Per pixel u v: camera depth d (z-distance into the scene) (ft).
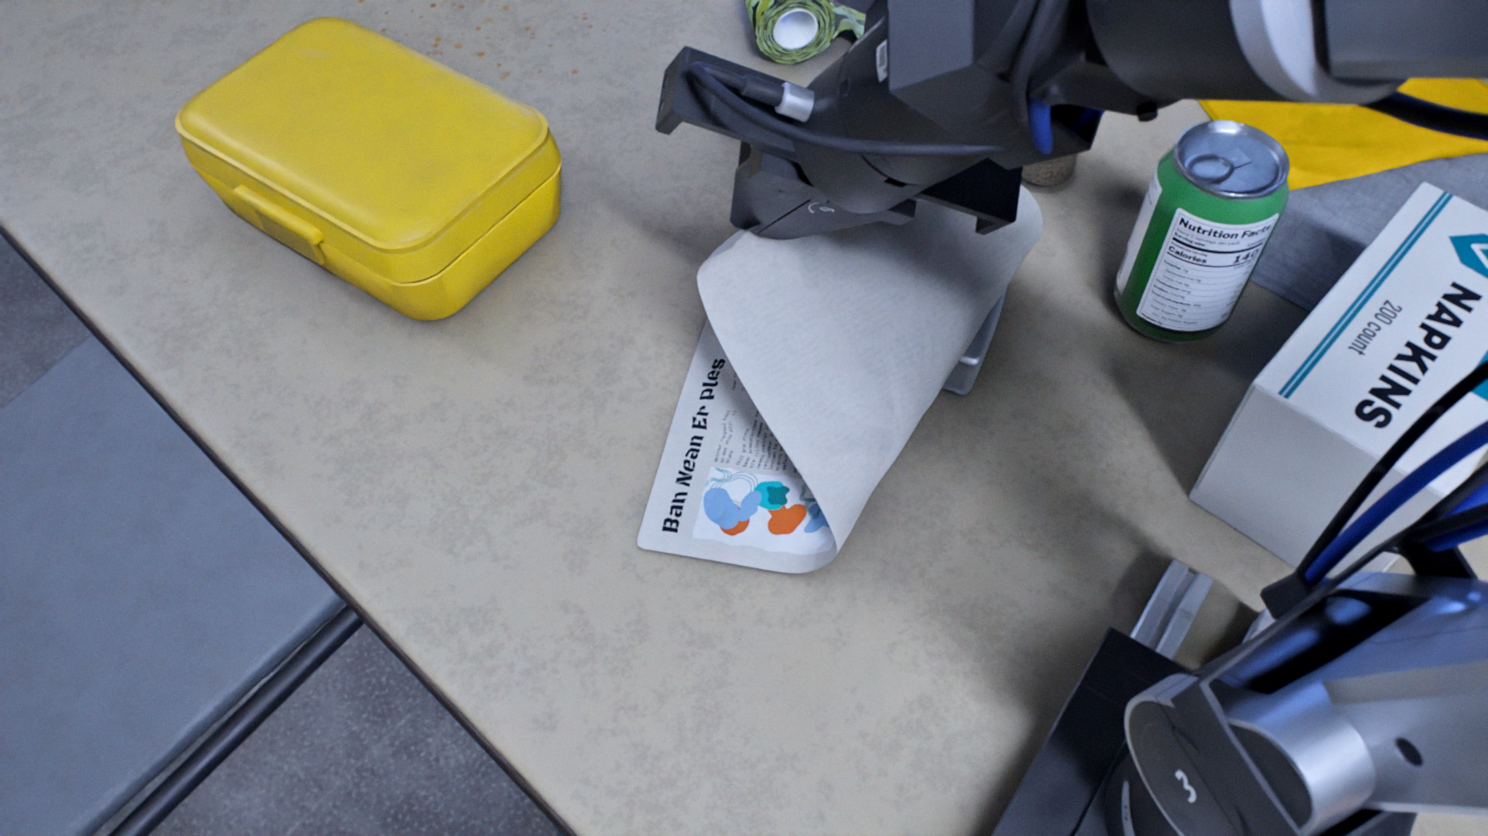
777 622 1.758
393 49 2.242
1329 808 0.932
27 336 5.396
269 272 2.233
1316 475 1.620
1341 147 2.312
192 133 2.132
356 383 2.063
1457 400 1.006
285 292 2.200
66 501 3.007
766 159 1.379
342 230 1.993
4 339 5.389
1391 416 1.552
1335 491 1.613
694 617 1.767
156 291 2.212
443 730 4.193
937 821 1.575
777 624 1.756
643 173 2.368
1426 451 1.517
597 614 1.776
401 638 1.766
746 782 1.615
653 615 1.772
